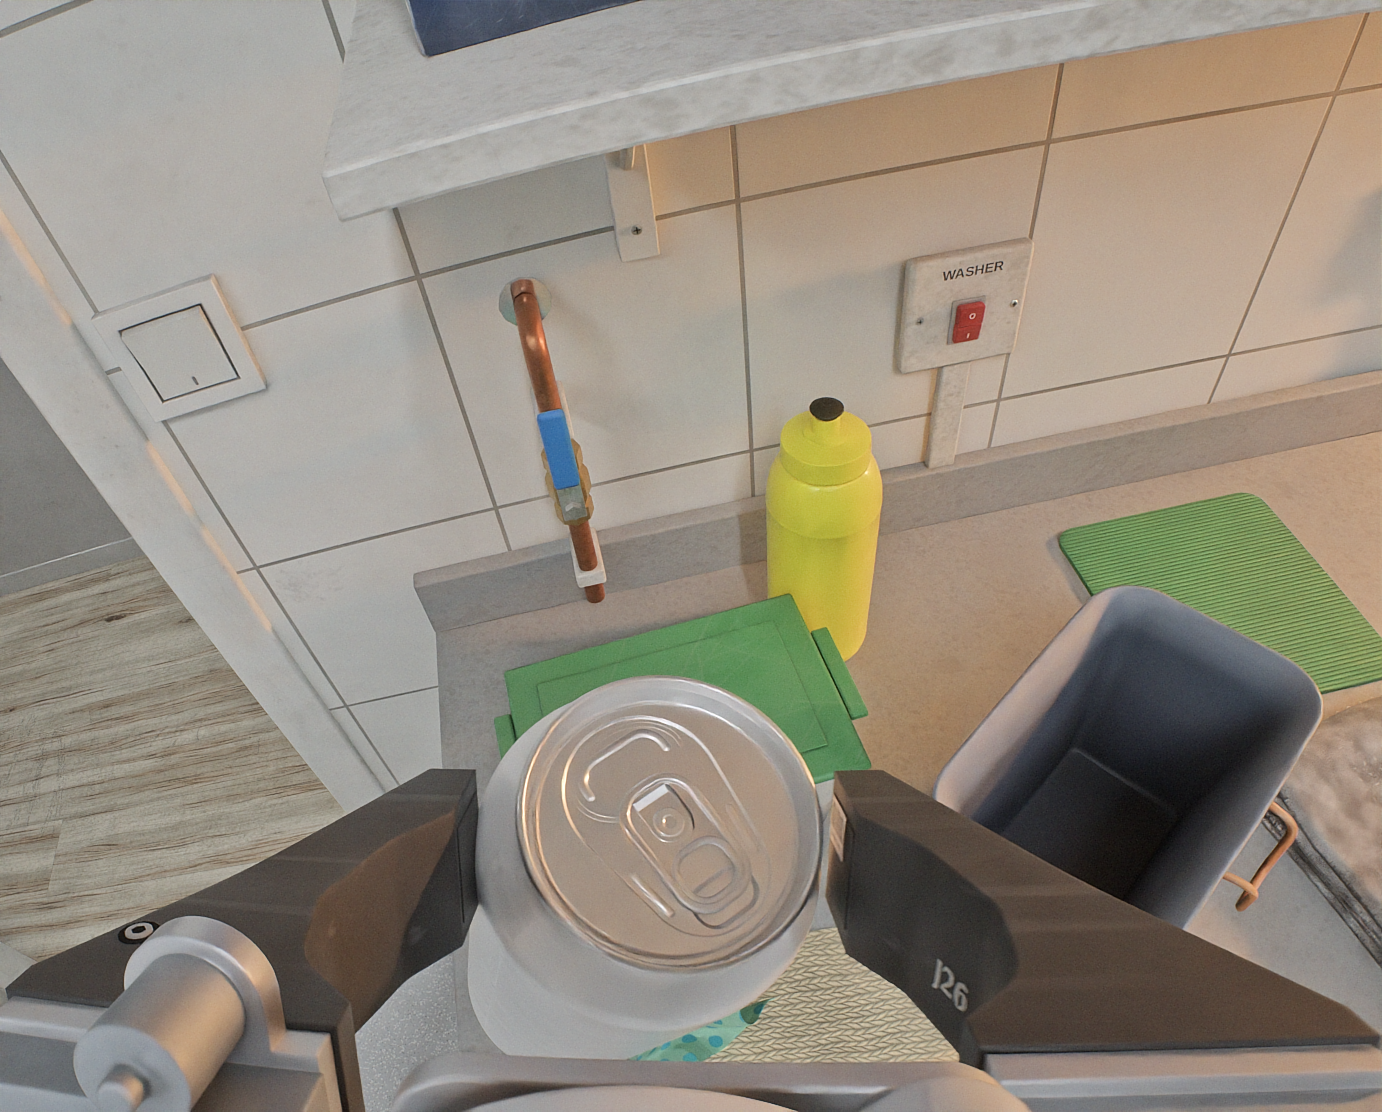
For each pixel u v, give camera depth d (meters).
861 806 0.138
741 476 0.675
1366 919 0.436
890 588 0.674
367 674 0.821
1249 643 0.427
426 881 0.141
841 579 0.562
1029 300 0.565
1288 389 0.627
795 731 0.509
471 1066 0.066
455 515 0.680
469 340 0.562
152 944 0.085
